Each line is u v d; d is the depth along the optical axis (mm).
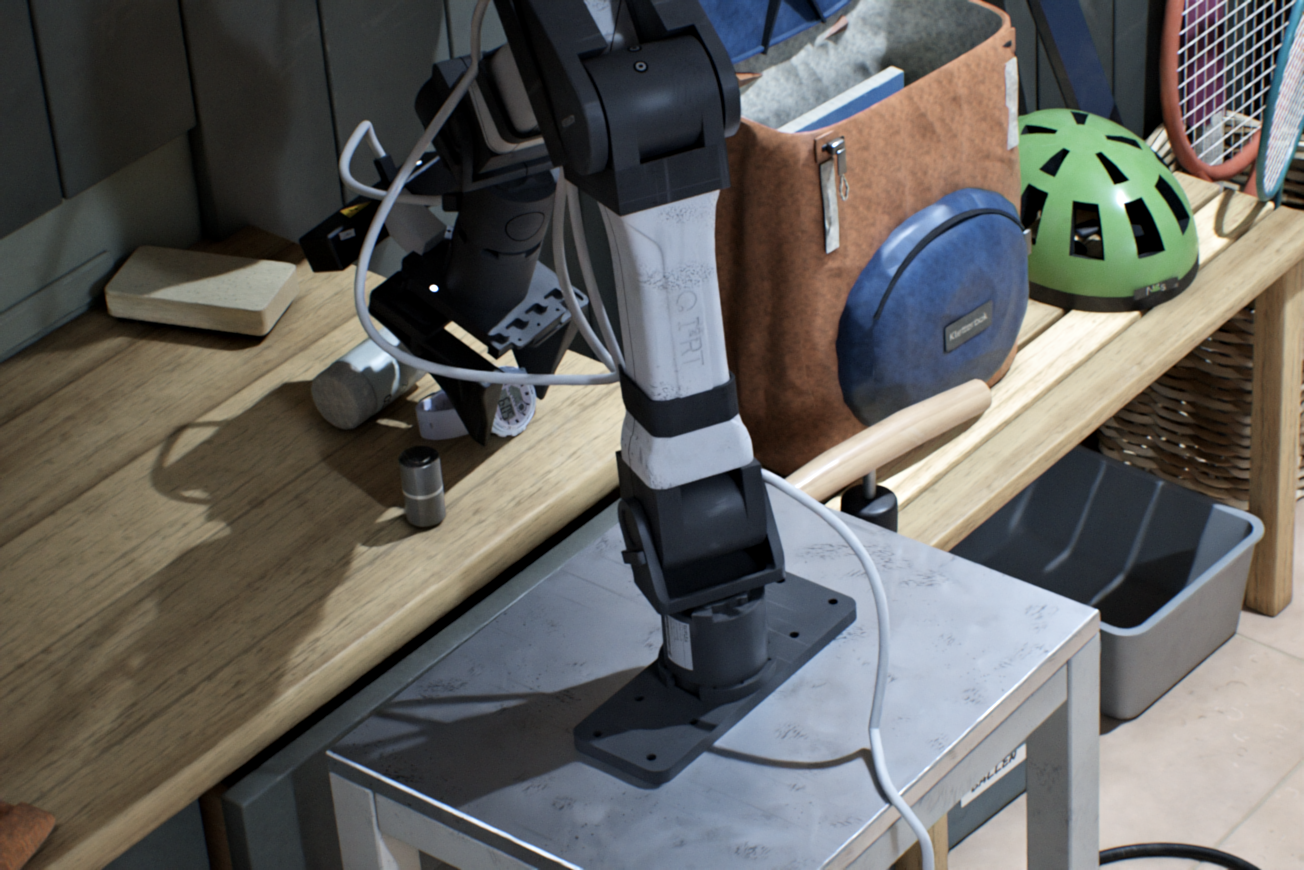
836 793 2151
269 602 2353
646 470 2150
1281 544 3532
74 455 2504
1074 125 3305
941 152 2974
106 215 2646
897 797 2137
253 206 2738
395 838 2240
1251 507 3524
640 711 2209
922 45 3105
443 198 2373
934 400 2845
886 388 2991
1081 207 3251
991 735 2218
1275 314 3387
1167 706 3476
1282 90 3621
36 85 2525
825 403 3004
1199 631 3486
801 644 2253
